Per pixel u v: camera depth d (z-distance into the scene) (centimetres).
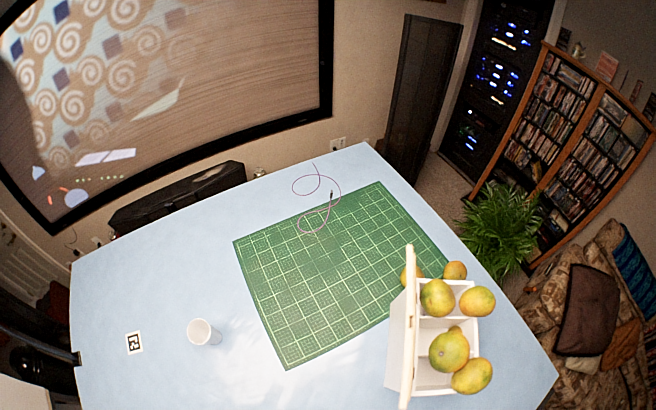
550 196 124.9
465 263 70.2
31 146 51.7
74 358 34.9
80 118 69.4
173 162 121.6
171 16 68.2
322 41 116.0
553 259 125.6
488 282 65.3
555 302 81.5
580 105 81.3
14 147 41.1
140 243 71.3
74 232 102.9
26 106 38.4
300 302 62.6
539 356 46.1
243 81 114.4
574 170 109.6
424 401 44.1
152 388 40.4
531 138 128.9
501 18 115.7
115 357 43.0
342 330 57.8
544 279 116.0
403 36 80.2
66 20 32.2
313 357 52.8
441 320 41.8
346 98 159.9
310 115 151.4
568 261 93.3
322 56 123.6
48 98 48.3
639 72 35.2
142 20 60.8
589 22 52.2
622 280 62.9
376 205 85.1
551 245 133.9
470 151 211.7
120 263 64.9
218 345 52.9
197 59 91.7
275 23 97.9
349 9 108.9
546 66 91.3
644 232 58.6
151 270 65.1
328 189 89.9
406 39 80.0
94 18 43.2
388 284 66.3
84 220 104.9
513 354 48.8
